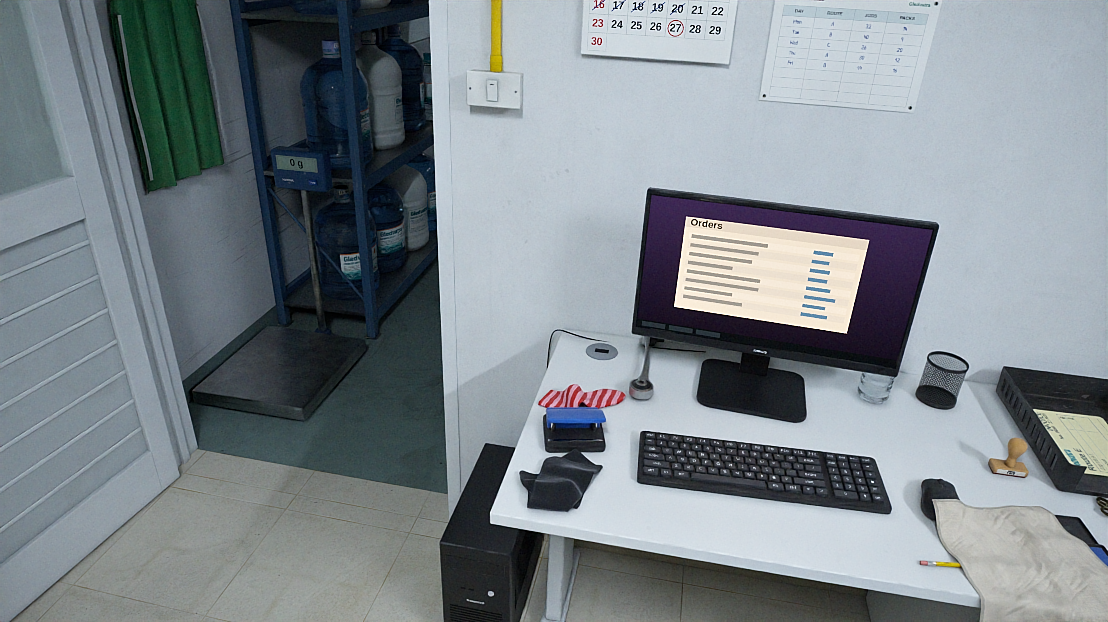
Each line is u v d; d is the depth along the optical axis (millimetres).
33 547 1789
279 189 3058
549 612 1785
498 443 1965
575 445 1319
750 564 1113
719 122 1465
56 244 1730
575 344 1684
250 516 2131
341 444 2453
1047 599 1048
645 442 1323
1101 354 1516
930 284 1526
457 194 1656
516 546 1629
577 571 1994
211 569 1946
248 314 2946
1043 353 1542
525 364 1830
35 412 1749
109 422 1975
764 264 1381
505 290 1745
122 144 1912
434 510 2187
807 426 1425
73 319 1811
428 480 2307
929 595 1070
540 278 1711
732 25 1364
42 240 1692
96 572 1917
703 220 1381
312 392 2587
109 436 1983
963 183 1421
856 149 1434
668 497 1226
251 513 2143
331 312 3308
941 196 1441
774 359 1656
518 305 1756
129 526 2073
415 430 2540
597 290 1694
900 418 1461
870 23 1326
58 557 1866
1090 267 1441
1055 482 1280
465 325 1814
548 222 1642
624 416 1433
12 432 1698
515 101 1491
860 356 1398
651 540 1135
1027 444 1395
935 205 1451
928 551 1132
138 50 2118
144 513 2123
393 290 3269
